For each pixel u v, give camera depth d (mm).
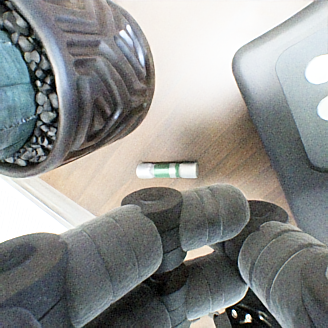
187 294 79
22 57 96
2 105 86
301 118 127
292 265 60
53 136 112
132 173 216
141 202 74
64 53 94
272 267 64
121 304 71
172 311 76
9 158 125
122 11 154
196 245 75
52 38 90
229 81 160
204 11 148
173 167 187
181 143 189
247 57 123
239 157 178
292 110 127
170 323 73
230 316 197
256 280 68
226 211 75
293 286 57
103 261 54
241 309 216
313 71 115
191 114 177
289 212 183
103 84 117
